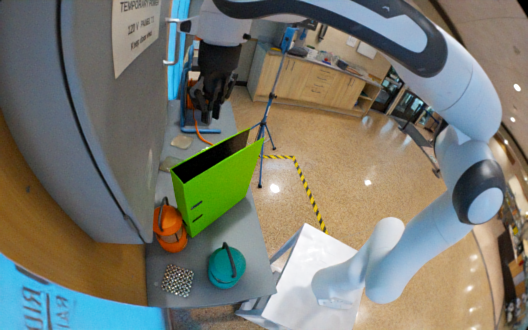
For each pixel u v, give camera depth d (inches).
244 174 25.23
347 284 18.91
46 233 4.62
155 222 18.21
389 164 113.90
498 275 61.41
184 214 20.75
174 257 22.40
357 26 4.55
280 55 95.91
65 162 4.54
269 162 85.72
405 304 50.54
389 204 87.13
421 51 4.10
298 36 97.23
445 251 73.11
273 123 107.70
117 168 6.26
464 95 4.54
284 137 101.08
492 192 4.15
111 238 9.47
